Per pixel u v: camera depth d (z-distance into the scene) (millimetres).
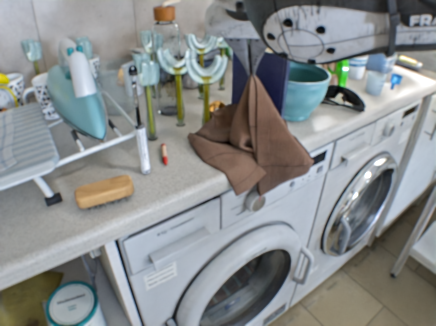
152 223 555
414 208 1819
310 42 198
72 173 556
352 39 190
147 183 537
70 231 440
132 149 624
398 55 1614
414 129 1188
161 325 741
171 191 521
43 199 495
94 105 492
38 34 787
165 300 698
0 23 714
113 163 584
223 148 593
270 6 187
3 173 415
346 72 854
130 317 628
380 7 163
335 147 833
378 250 1557
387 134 973
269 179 624
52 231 438
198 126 705
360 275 1433
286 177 617
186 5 1015
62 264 861
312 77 765
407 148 1241
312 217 958
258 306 988
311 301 1327
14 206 477
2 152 458
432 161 1547
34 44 705
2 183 409
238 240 743
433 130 1155
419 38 178
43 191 476
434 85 1034
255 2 197
